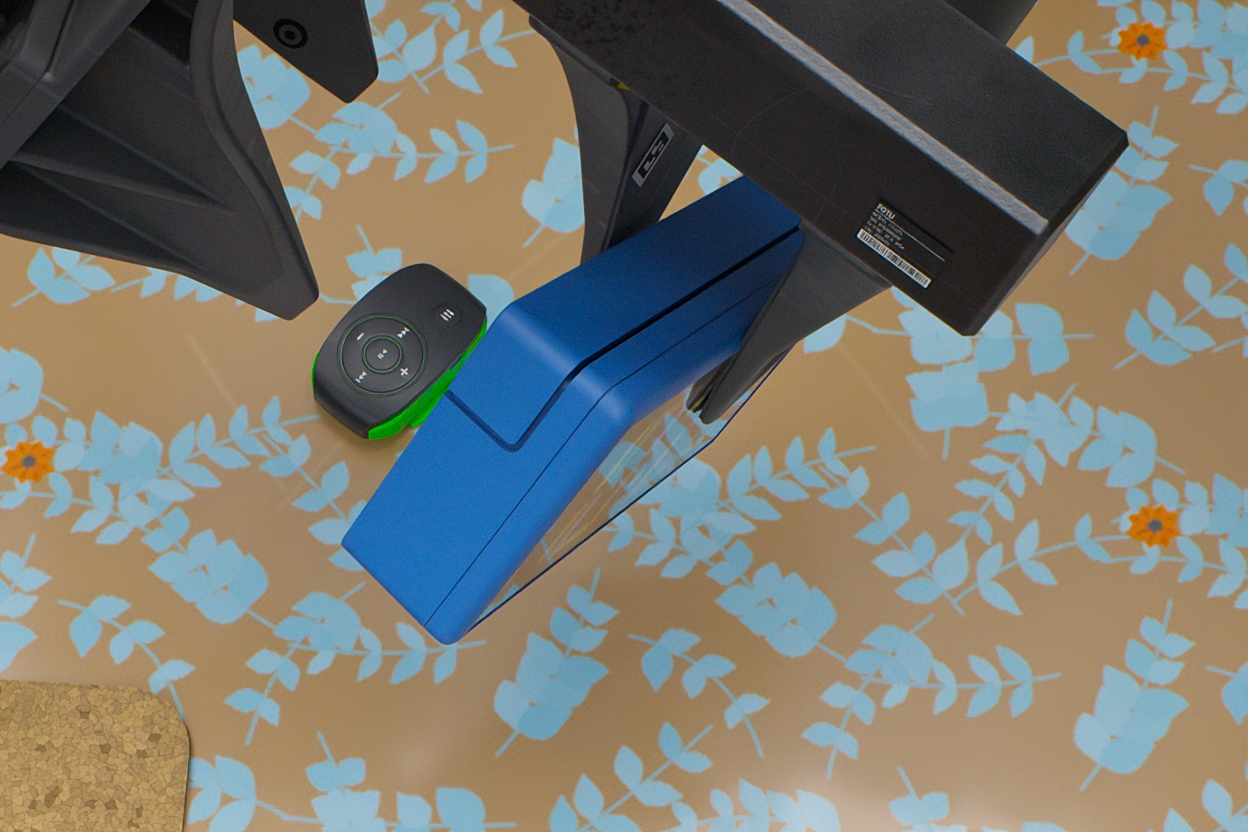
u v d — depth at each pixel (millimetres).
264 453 650
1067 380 660
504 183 677
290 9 453
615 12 319
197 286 666
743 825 619
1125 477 651
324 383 639
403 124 683
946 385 659
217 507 645
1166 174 680
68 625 633
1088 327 665
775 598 639
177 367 658
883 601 639
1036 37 694
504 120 683
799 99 310
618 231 454
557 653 633
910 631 636
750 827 619
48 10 366
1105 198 678
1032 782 624
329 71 466
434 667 631
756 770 624
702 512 646
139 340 660
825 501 648
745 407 656
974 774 624
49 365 657
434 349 638
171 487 646
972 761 625
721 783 622
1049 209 303
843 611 638
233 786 620
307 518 644
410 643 633
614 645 634
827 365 661
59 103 393
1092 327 665
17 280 665
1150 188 679
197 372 657
